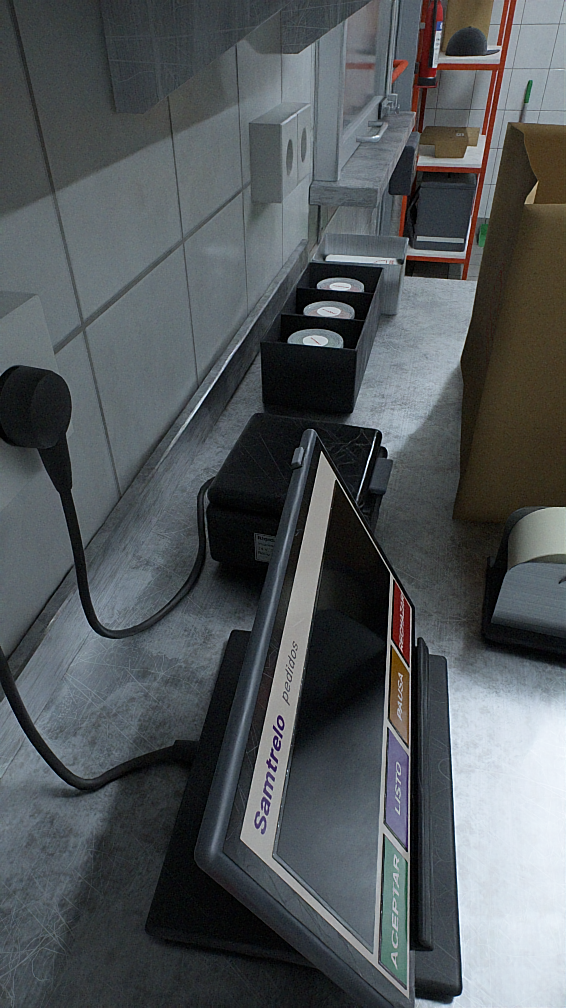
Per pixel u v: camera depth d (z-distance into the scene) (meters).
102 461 0.501
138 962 0.323
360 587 0.369
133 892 0.347
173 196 0.562
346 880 0.258
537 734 0.418
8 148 0.347
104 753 0.410
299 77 0.932
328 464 0.383
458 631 0.485
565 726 0.423
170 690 0.446
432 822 0.364
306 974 0.318
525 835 0.369
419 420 0.723
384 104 1.606
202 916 0.328
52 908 0.342
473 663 0.462
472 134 3.522
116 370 0.503
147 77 0.428
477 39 2.981
